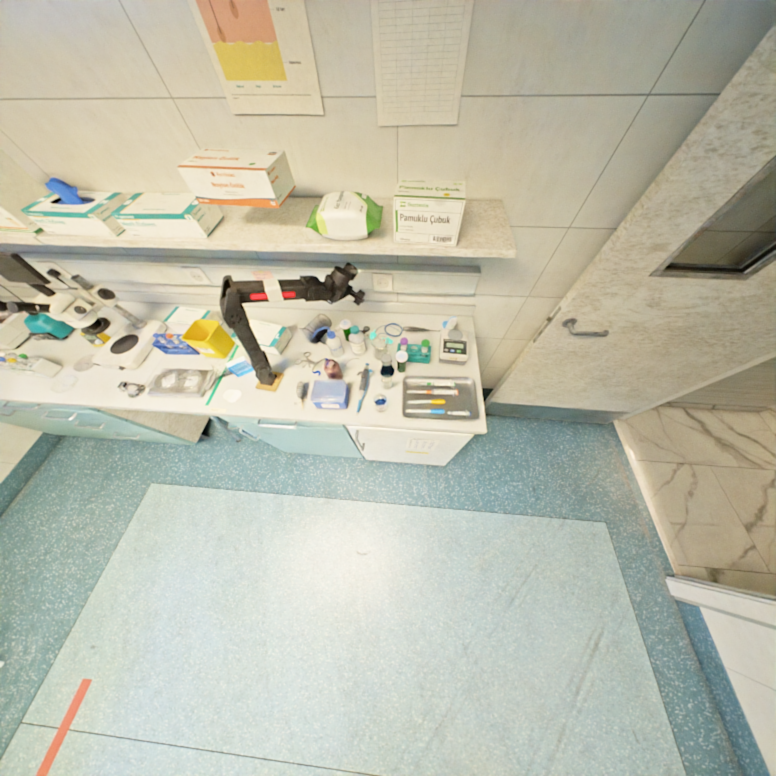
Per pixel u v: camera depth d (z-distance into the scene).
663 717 1.104
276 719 1.121
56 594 1.366
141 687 1.180
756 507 1.521
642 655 1.204
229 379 1.025
